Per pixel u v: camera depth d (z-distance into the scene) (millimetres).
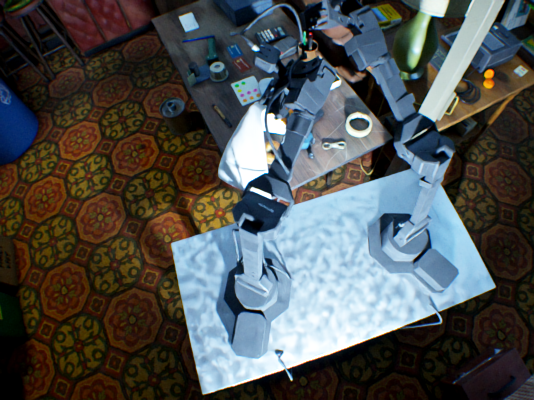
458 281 949
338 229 1035
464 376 1340
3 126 1898
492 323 1557
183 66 1356
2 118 1870
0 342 1483
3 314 1515
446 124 1199
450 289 941
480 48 1221
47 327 1647
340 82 1254
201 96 1280
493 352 1377
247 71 1324
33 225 1903
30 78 2462
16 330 1561
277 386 1500
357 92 1632
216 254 1020
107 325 1645
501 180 1881
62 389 1515
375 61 618
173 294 1699
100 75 2402
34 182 2032
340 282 967
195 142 2089
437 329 1565
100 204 1938
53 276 1764
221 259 1012
